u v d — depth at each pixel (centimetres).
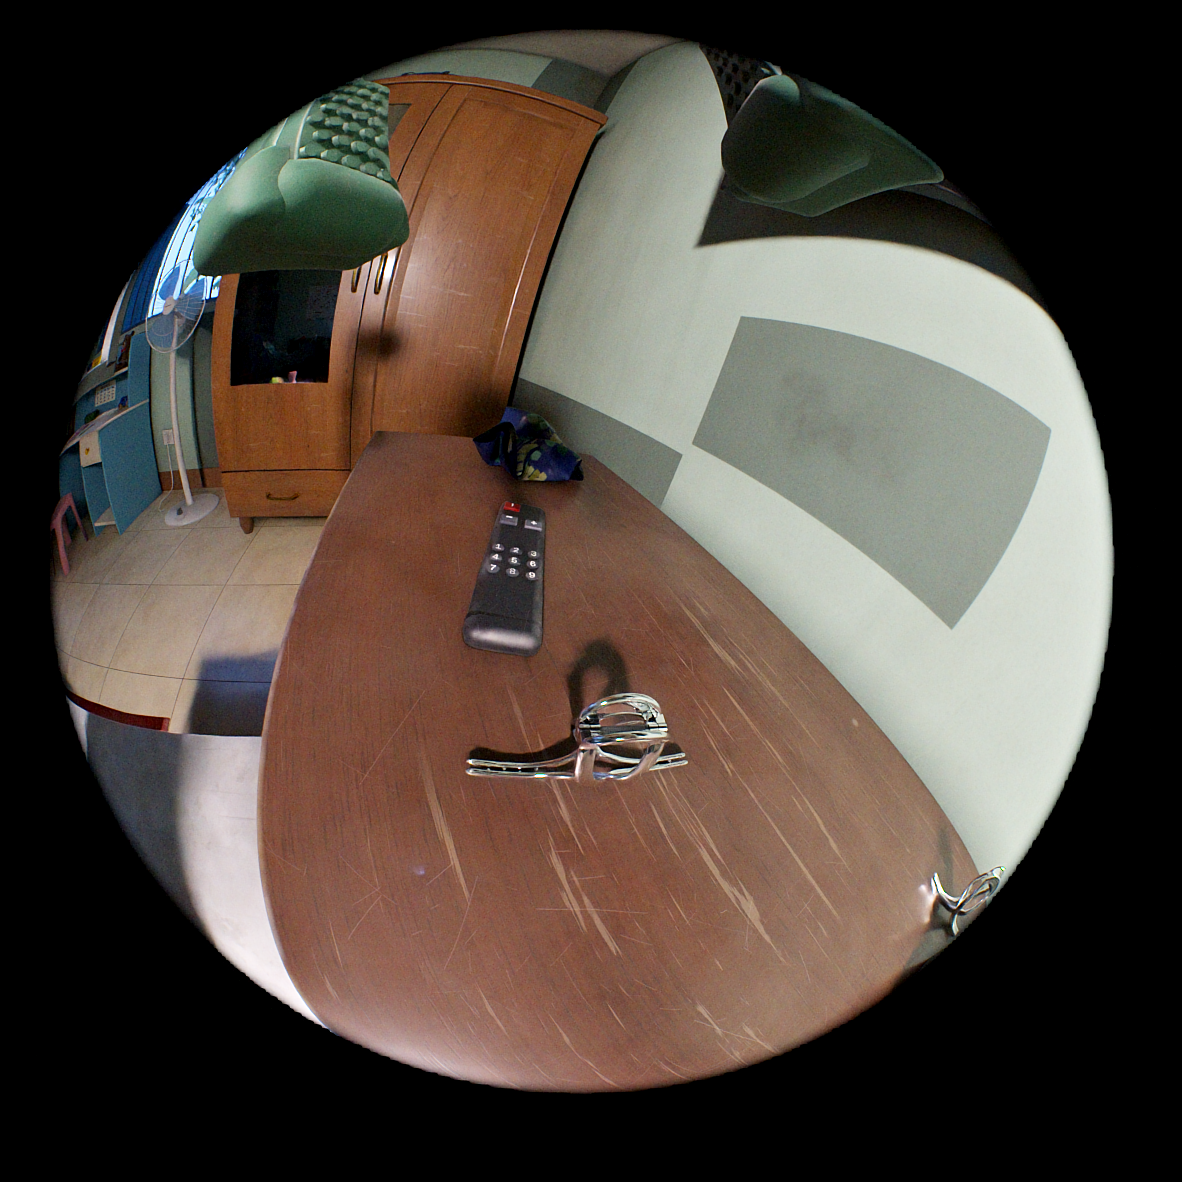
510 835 9.6
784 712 19.0
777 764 15.1
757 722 17.7
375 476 30.5
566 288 77.1
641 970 5.5
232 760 12.8
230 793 10.8
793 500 29.5
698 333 38.4
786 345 27.2
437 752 11.6
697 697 18.6
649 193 41.2
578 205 69.8
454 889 7.1
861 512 22.9
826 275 20.3
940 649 15.8
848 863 9.1
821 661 26.3
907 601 19.0
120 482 41.6
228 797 10.4
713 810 12.2
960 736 12.3
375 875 6.4
